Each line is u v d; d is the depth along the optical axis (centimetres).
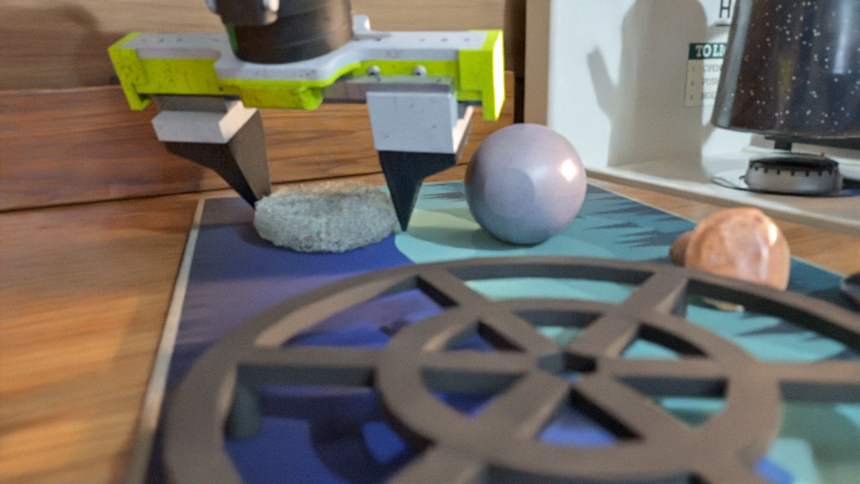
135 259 34.5
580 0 57.6
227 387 15.7
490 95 29.1
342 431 17.7
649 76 63.2
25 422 19.2
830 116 46.9
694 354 17.2
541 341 17.5
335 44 29.3
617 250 33.0
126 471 16.9
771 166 52.1
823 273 29.1
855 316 18.6
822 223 38.8
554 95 58.8
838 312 18.9
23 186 45.8
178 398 14.9
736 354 16.5
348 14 29.7
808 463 15.9
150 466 16.3
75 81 47.6
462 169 59.1
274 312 19.7
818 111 47.0
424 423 13.7
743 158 66.5
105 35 47.8
